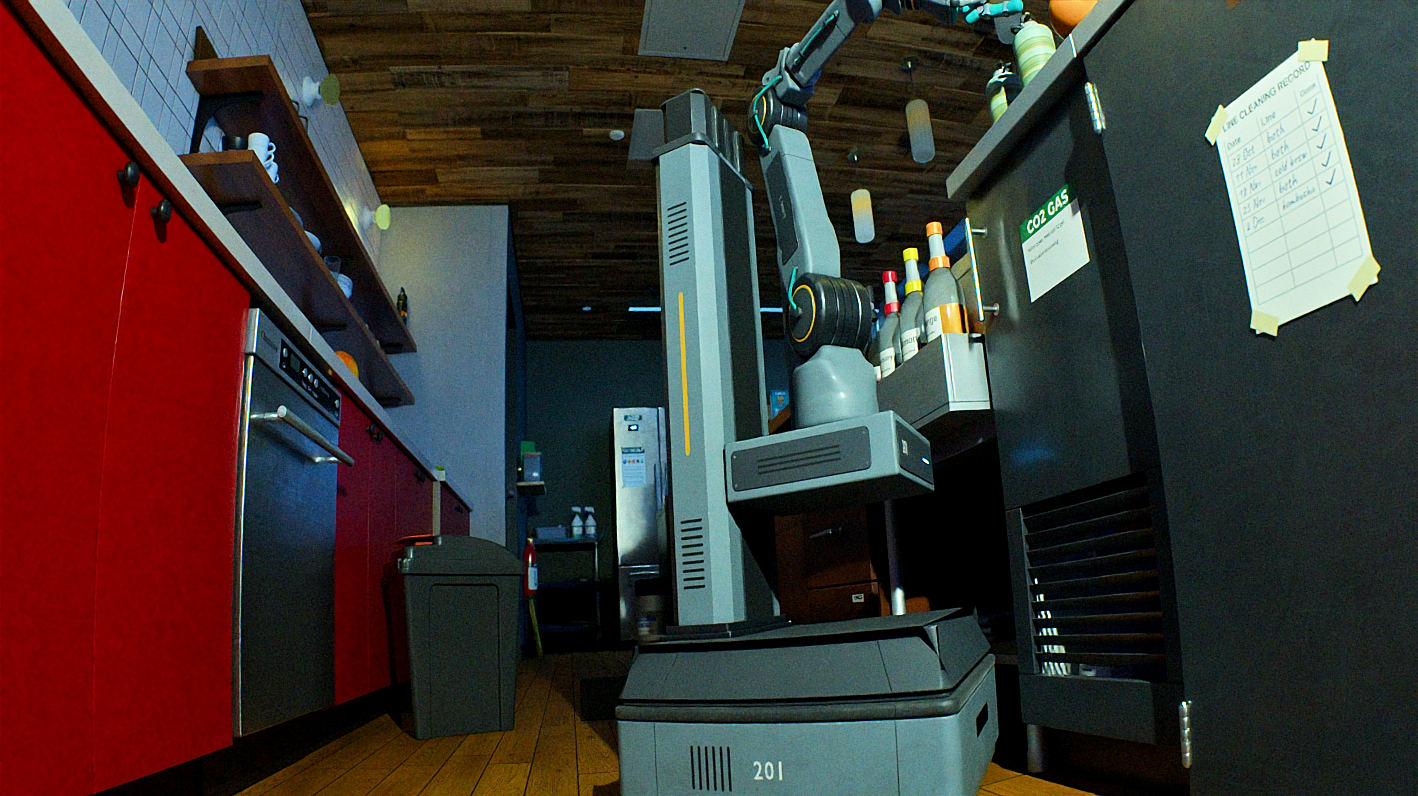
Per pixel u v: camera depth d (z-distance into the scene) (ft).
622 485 20.923
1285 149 1.952
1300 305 1.931
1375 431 1.663
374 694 7.670
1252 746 2.064
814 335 3.840
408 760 5.420
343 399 6.248
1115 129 2.797
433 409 14.372
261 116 7.114
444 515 11.098
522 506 19.944
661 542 16.386
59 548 2.213
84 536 2.386
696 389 3.939
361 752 5.663
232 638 3.774
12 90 1.887
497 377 14.774
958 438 4.507
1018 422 3.747
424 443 14.195
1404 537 1.555
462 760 5.483
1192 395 2.428
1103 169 3.008
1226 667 2.216
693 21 10.979
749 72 12.271
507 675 7.042
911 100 11.737
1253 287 2.124
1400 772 1.496
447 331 14.758
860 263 20.004
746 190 4.706
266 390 4.354
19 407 2.005
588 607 22.184
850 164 15.234
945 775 2.641
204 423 3.536
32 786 1.896
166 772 3.206
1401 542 1.564
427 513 10.233
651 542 20.744
